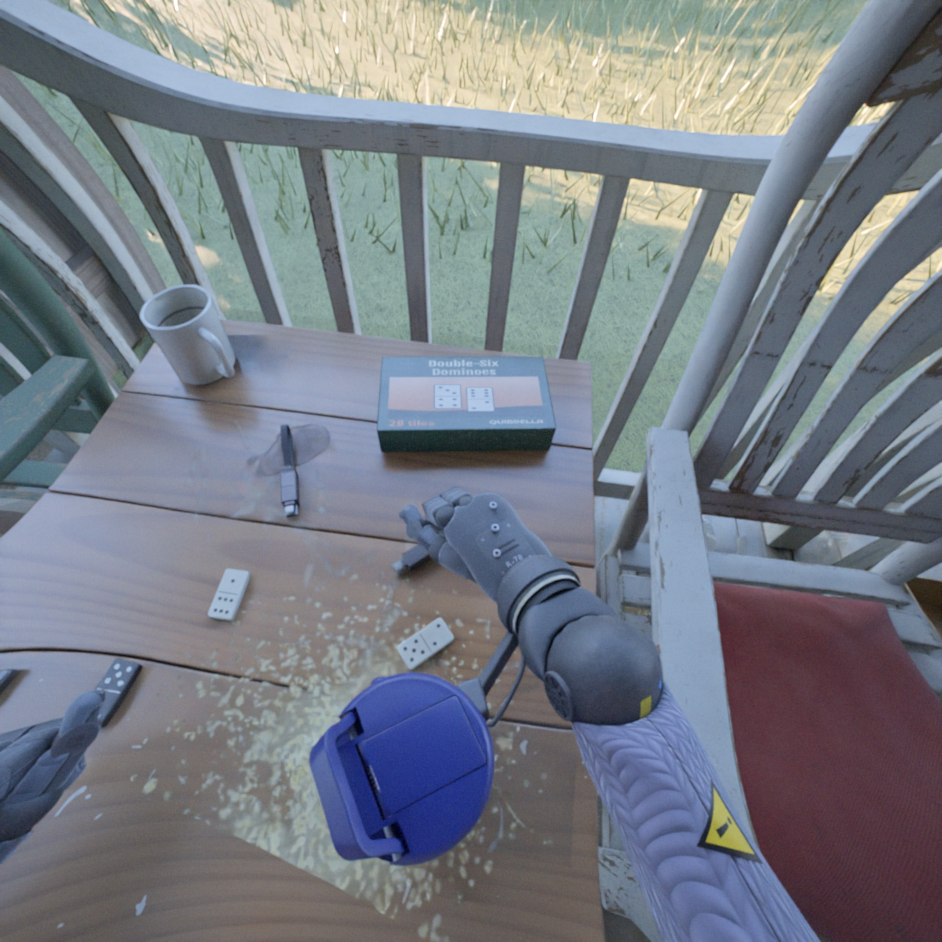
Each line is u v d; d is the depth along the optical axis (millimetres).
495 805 371
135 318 1542
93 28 605
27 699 403
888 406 561
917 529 682
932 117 403
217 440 556
